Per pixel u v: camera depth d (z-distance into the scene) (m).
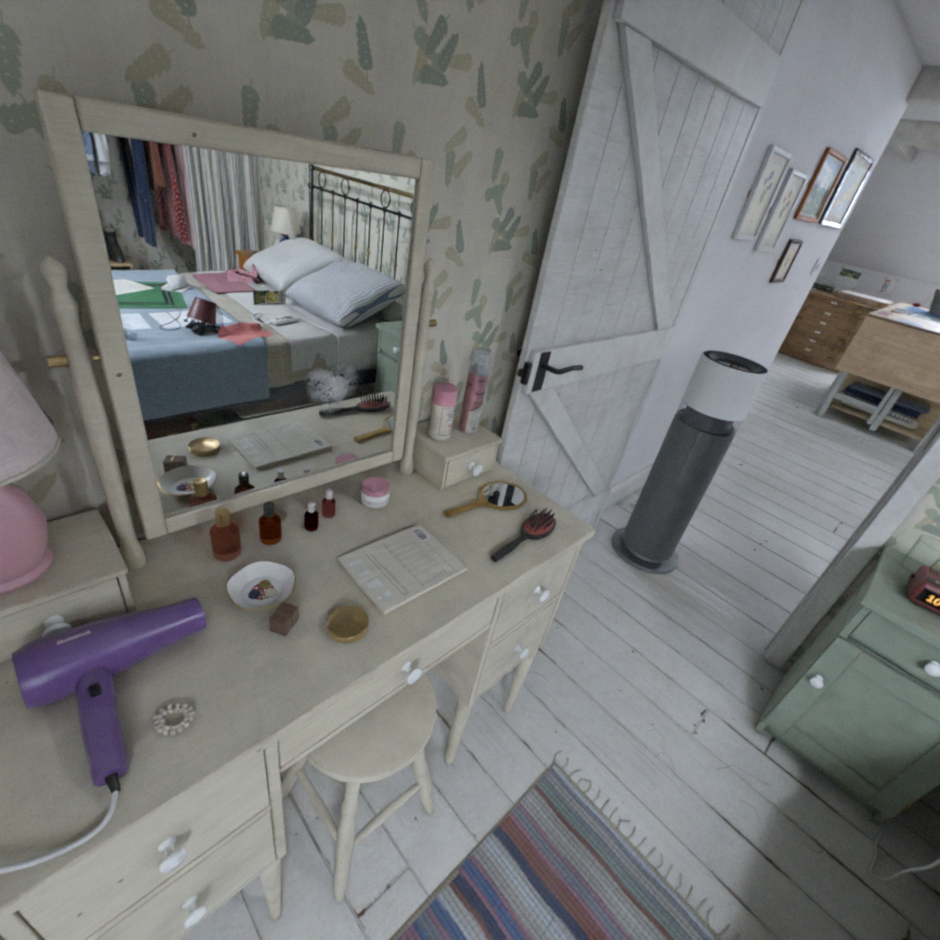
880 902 1.271
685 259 1.622
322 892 1.104
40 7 0.527
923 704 1.250
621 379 1.741
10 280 0.616
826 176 2.417
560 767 1.421
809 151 2.148
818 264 3.120
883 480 3.497
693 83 1.190
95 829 0.522
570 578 2.101
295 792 1.259
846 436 4.128
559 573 1.160
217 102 0.669
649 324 1.677
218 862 0.735
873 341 3.975
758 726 1.617
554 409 1.485
